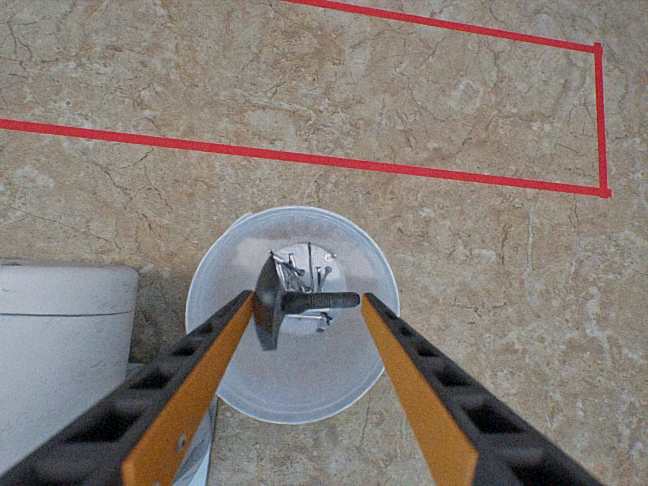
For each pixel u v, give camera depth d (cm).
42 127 38.4
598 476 39.6
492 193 43.2
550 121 45.5
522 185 43.7
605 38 48.3
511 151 44.3
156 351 36.5
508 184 43.5
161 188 38.9
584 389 40.9
